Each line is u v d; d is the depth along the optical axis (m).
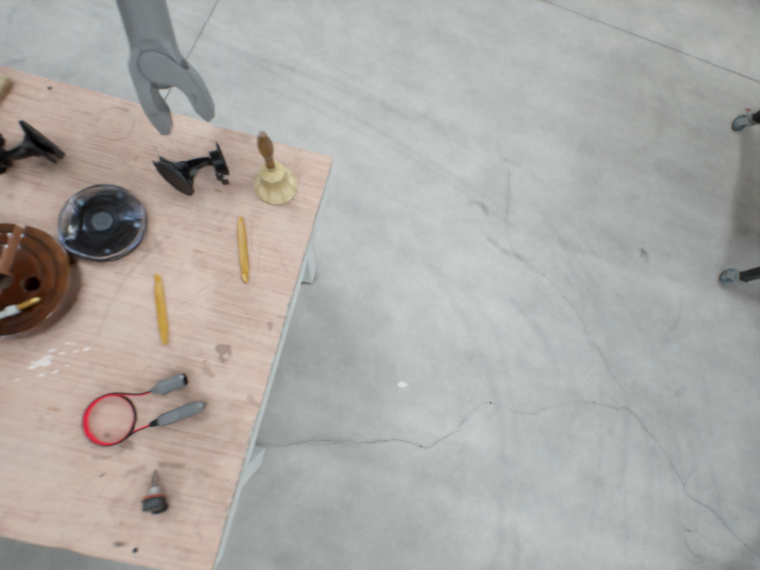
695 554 1.506
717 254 1.814
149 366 0.673
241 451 0.660
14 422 0.633
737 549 1.528
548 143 1.846
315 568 1.354
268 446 1.423
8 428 0.630
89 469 0.630
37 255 0.655
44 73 1.644
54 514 0.611
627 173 1.858
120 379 0.664
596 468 1.537
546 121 1.872
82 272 0.695
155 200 0.739
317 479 1.417
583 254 1.737
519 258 1.699
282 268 0.737
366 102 1.786
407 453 1.471
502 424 1.534
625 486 1.534
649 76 2.004
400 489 1.441
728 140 1.969
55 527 0.607
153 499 0.602
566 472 1.520
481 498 1.465
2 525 0.600
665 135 1.933
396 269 1.626
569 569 1.444
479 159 1.785
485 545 1.431
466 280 1.649
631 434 1.582
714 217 1.858
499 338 1.609
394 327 1.571
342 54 1.828
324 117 1.745
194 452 0.652
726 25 2.144
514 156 1.810
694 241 1.816
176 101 1.682
